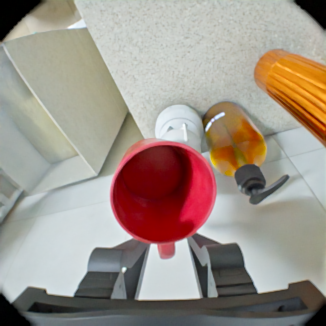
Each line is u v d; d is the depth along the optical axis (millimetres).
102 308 71
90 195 433
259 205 258
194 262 135
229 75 285
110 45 261
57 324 55
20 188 564
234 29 242
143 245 141
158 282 229
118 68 283
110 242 306
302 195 243
